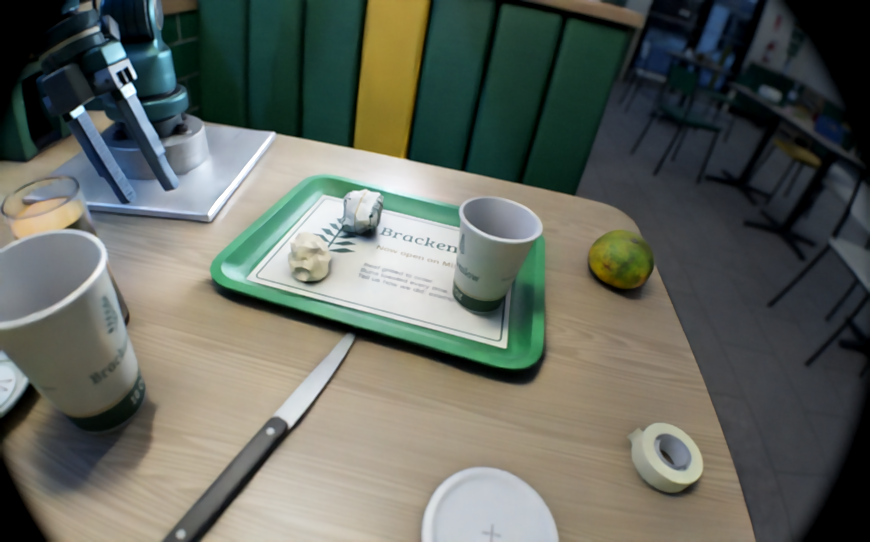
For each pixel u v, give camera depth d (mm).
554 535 260
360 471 284
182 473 261
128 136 504
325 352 361
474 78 1012
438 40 979
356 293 421
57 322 194
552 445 322
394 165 680
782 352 1610
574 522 275
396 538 253
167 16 938
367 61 1028
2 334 178
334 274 439
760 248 2362
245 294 379
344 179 576
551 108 1020
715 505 294
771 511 1034
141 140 350
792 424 1303
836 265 2419
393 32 984
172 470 261
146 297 377
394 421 319
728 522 283
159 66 468
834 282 2216
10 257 219
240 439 288
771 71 5540
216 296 393
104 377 241
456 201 614
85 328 213
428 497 277
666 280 1896
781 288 2029
